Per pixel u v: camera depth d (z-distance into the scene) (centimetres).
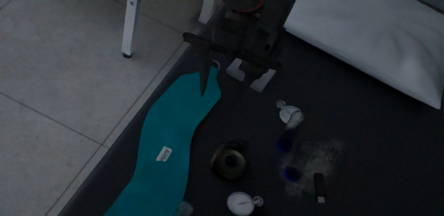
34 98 186.6
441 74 139.1
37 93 188.1
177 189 110.4
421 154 130.5
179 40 217.6
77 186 170.3
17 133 177.1
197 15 226.8
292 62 140.2
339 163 123.9
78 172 173.3
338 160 124.4
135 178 109.9
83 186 107.6
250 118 126.2
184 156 115.5
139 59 207.2
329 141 127.2
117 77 199.7
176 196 109.5
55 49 201.5
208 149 118.6
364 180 122.5
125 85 198.3
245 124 124.9
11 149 173.2
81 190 106.8
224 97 128.4
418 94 135.5
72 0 218.4
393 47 138.3
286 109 128.4
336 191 119.2
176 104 123.4
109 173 110.1
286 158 121.6
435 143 133.8
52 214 163.2
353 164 124.6
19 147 174.2
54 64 197.2
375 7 146.4
